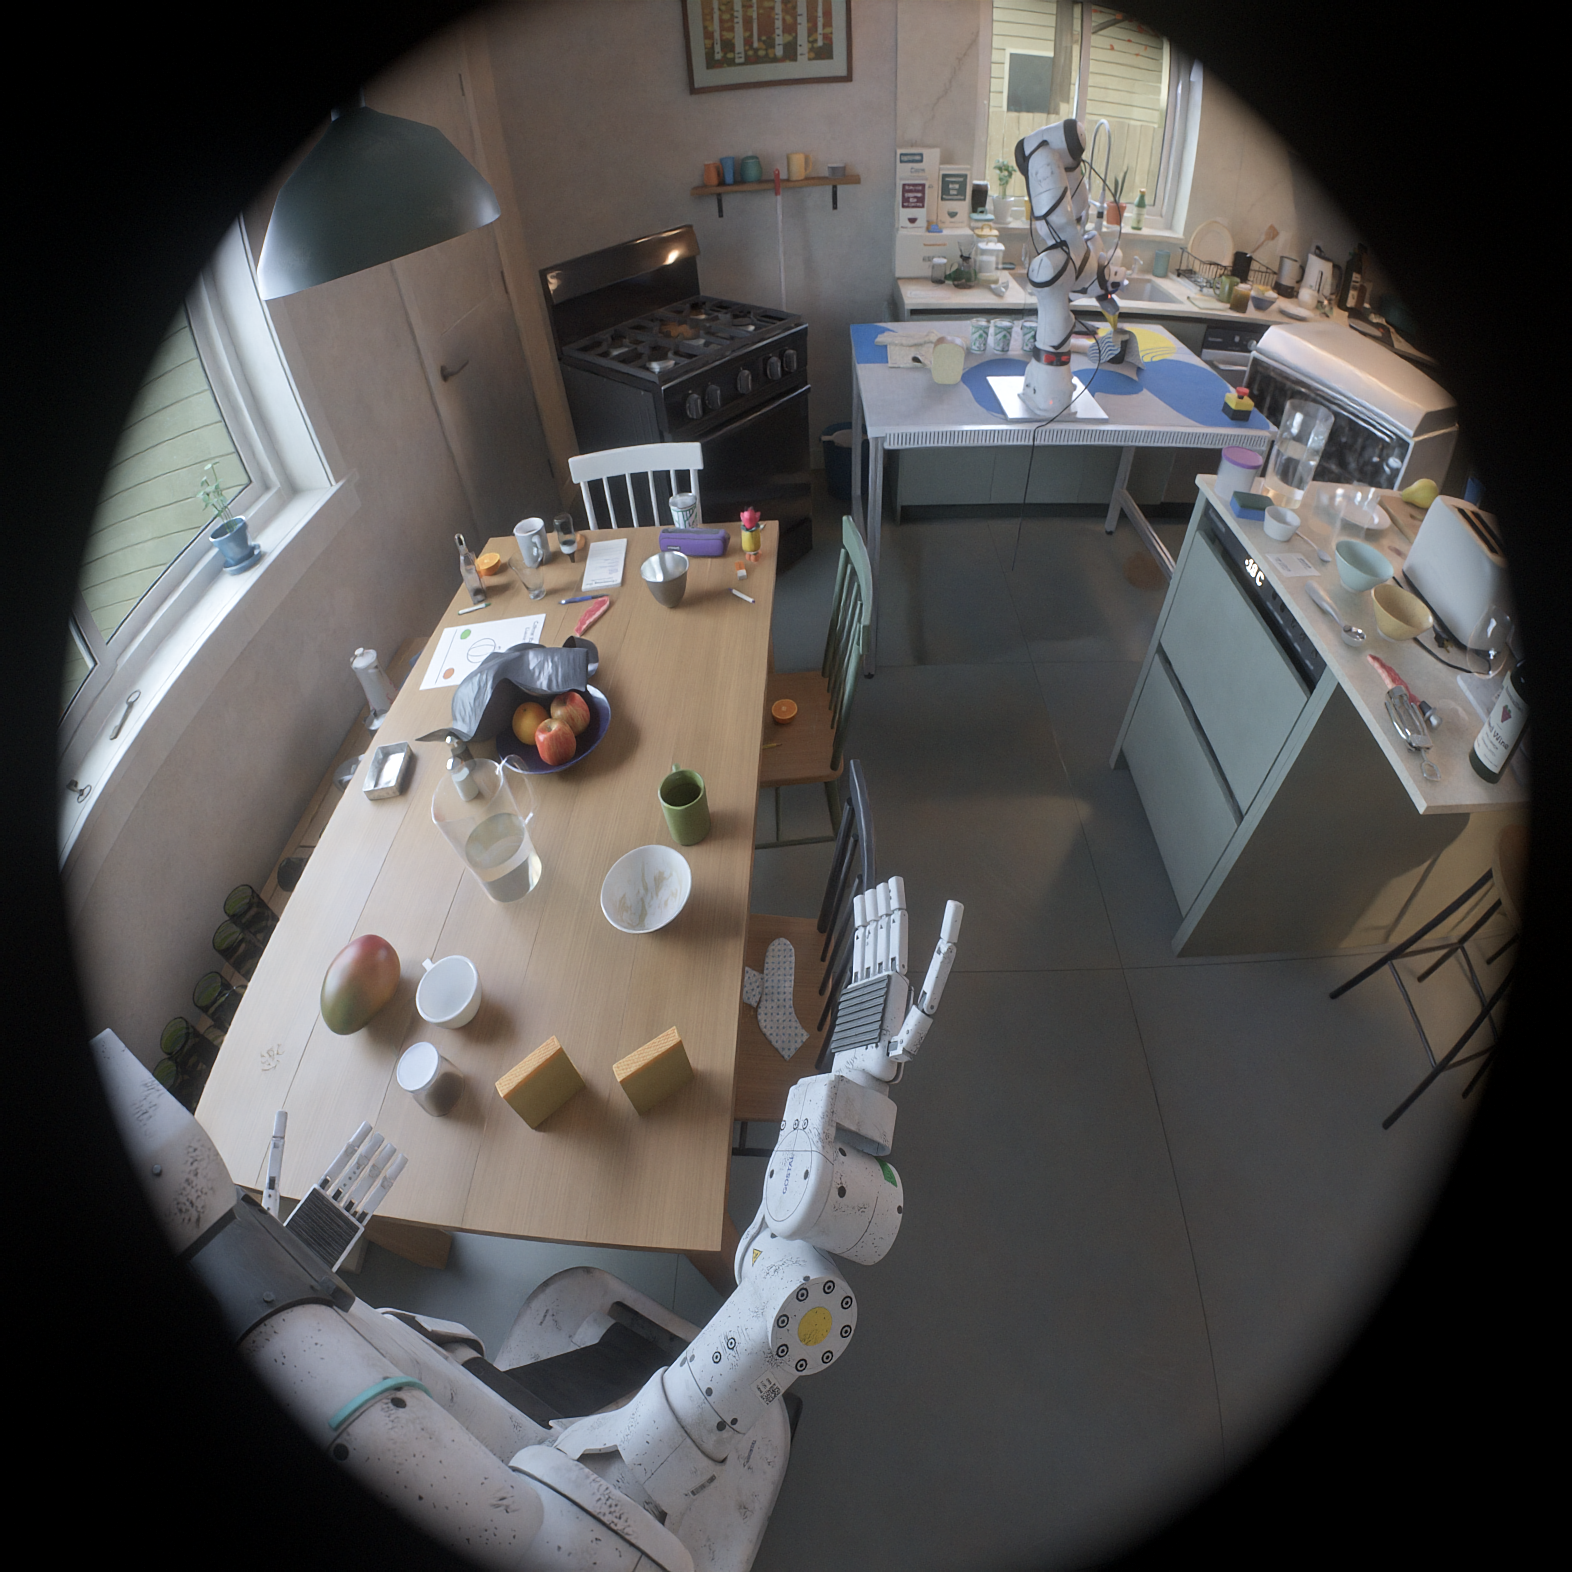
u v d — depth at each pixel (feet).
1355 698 3.539
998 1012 5.690
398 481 6.990
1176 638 5.794
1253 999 5.556
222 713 4.720
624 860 3.551
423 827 4.046
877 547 7.287
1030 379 6.502
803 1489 3.751
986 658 8.620
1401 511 4.714
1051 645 8.716
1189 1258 4.386
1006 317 8.641
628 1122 2.904
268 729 5.219
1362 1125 4.766
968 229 9.146
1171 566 8.530
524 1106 2.765
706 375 7.436
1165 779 6.069
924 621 9.185
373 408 6.478
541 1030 3.191
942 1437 3.885
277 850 5.308
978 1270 4.496
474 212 2.343
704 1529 2.795
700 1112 2.918
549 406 11.063
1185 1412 3.779
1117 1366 4.028
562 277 7.628
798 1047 4.063
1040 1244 4.563
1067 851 6.680
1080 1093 5.212
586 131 8.803
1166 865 6.058
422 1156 2.826
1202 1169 4.754
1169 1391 3.881
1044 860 6.631
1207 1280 4.278
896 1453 3.849
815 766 5.524
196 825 4.458
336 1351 0.855
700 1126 2.880
